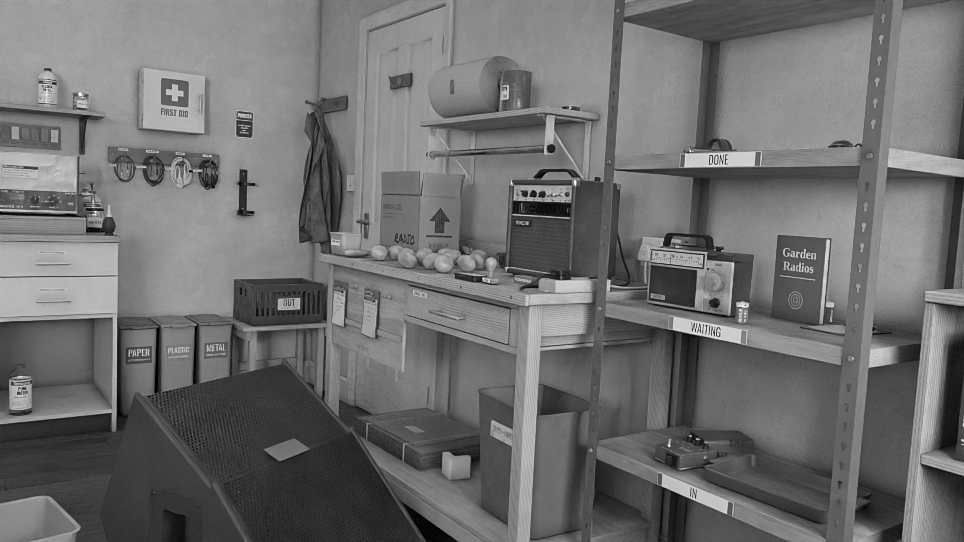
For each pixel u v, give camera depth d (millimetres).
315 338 4598
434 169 3460
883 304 1805
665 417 2290
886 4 1394
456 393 3327
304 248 4574
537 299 1937
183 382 3919
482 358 3162
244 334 4044
